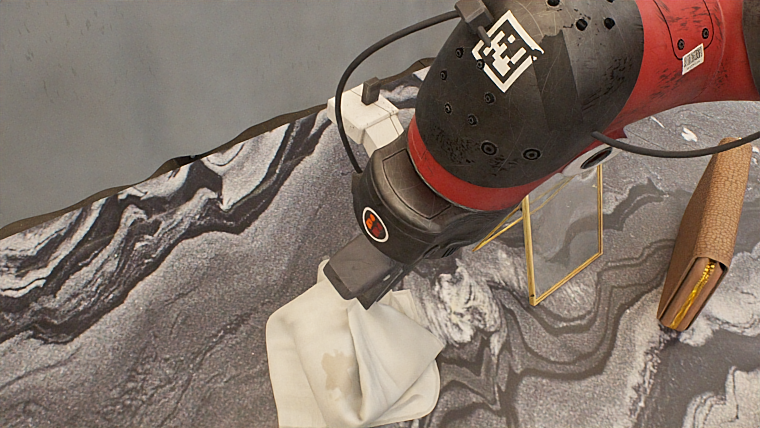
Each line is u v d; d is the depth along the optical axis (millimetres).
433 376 685
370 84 504
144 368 674
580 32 337
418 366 665
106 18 676
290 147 873
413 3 912
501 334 721
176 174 834
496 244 795
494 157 377
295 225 795
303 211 809
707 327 741
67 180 772
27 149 719
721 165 730
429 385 673
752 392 696
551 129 354
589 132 363
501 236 803
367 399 615
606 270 781
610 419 669
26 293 719
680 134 931
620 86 353
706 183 742
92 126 747
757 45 392
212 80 799
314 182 838
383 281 553
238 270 752
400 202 420
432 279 759
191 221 790
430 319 727
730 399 690
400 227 427
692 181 877
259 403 658
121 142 773
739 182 713
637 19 358
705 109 966
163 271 745
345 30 867
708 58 396
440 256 507
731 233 670
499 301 747
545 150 367
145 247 764
